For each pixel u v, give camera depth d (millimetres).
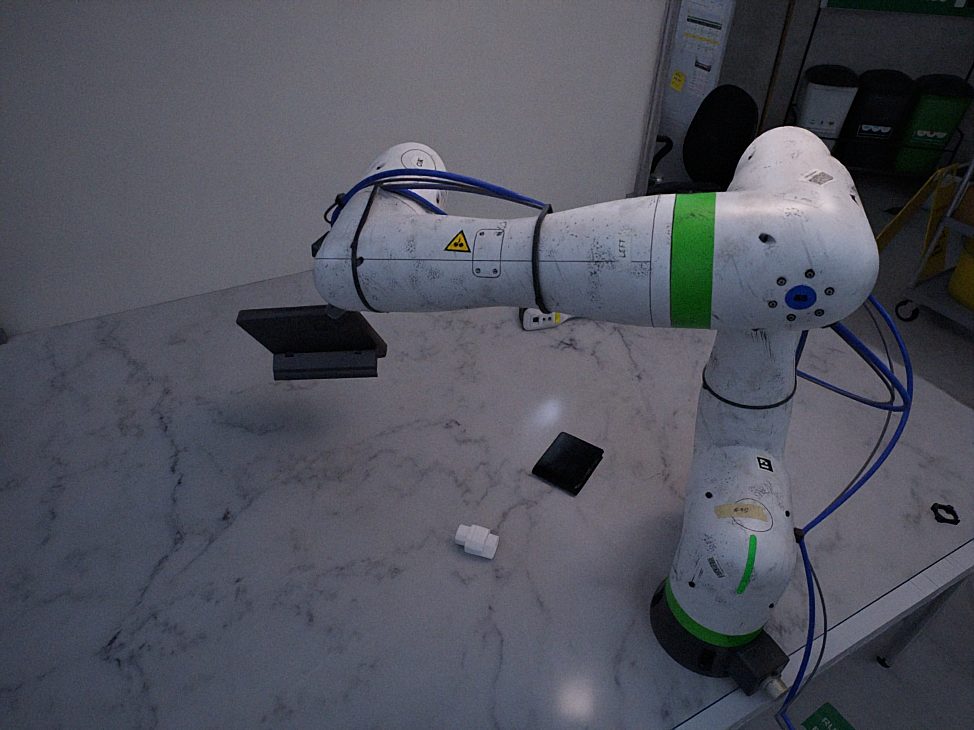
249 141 1391
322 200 1548
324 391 1276
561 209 1919
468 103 1582
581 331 1462
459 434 1192
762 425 825
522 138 1713
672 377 1341
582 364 1367
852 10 3711
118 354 1350
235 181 1426
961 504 1093
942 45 3711
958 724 1515
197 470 1106
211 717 794
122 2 1153
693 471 862
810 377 831
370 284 639
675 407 1267
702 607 788
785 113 4129
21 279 1336
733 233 513
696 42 2715
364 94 1450
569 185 1881
